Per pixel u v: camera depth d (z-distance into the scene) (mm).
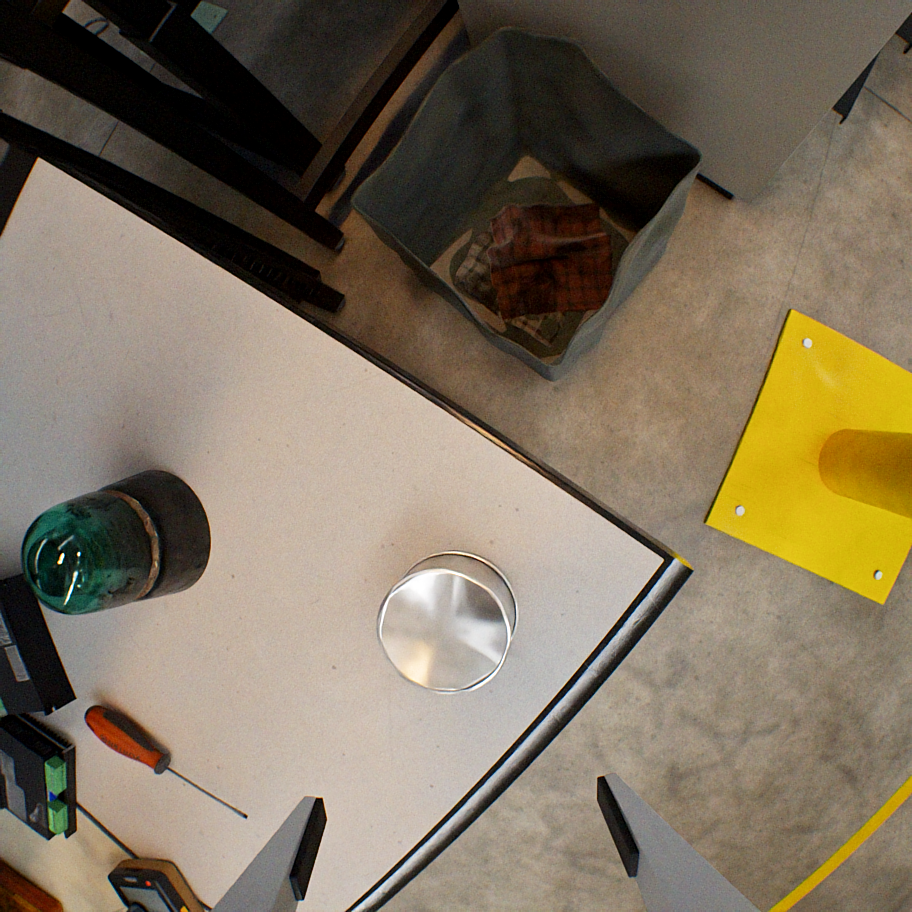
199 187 1152
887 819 973
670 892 87
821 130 873
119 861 404
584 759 1110
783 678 1007
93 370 348
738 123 681
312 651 334
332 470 318
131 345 339
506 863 1176
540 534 298
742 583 1009
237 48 1099
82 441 356
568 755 1116
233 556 338
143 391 340
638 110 597
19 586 370
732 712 1035
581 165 852
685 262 970
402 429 308
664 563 287
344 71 1056
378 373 307
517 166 1012
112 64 896
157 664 362
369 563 320
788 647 1000
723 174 846
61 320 351
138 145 1177
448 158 806
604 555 293
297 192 891
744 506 983
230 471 332
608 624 296
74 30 764
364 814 341
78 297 346
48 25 333
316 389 315
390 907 1261
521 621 305
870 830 984
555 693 306
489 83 711
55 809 376
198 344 328
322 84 1069
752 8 450
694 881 88
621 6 583
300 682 338
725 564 1013
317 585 328
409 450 308
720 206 942
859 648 966
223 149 642
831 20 390
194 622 350
